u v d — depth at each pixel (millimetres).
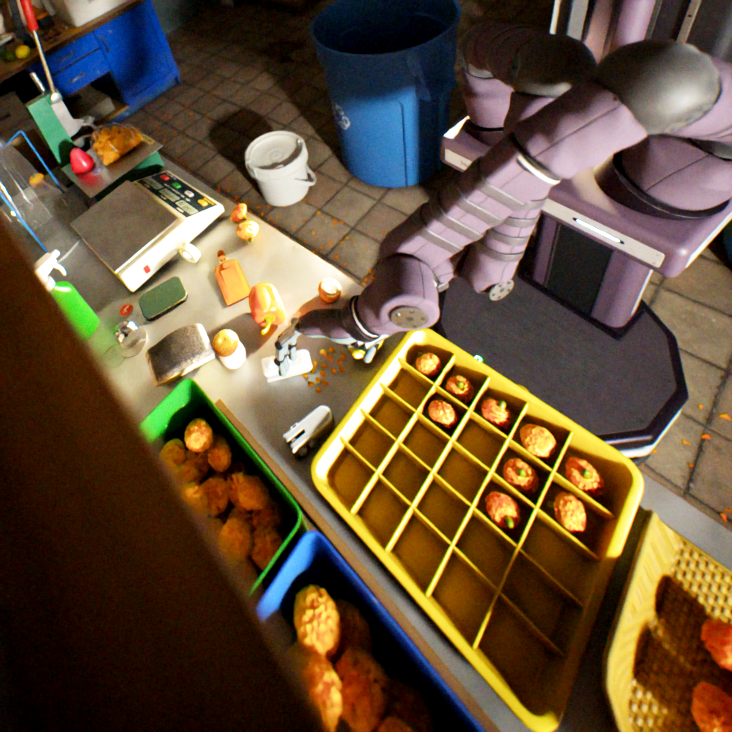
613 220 808
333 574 608
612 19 823
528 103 636
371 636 565
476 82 980
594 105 491
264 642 94
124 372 1016
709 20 806
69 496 123
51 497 124
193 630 98
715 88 455
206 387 944
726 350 1464
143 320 1105
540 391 1275
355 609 537
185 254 1200
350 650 497
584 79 605
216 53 3894
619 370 1270
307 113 2936
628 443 1162
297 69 3369
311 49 3538
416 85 1878
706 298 1583
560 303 1432
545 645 591
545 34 678
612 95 484
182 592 103
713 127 523
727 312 1539
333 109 2249
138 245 1149
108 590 106
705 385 1411
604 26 940
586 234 865
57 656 101
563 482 678
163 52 3424
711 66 458
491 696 580
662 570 604
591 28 962
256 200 2468
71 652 101
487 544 672
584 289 1338
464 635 601
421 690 528
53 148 1561
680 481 1272
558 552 651
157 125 3278
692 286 1620
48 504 123
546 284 1453
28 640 104
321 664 479
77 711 94
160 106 3467
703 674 555
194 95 3462
